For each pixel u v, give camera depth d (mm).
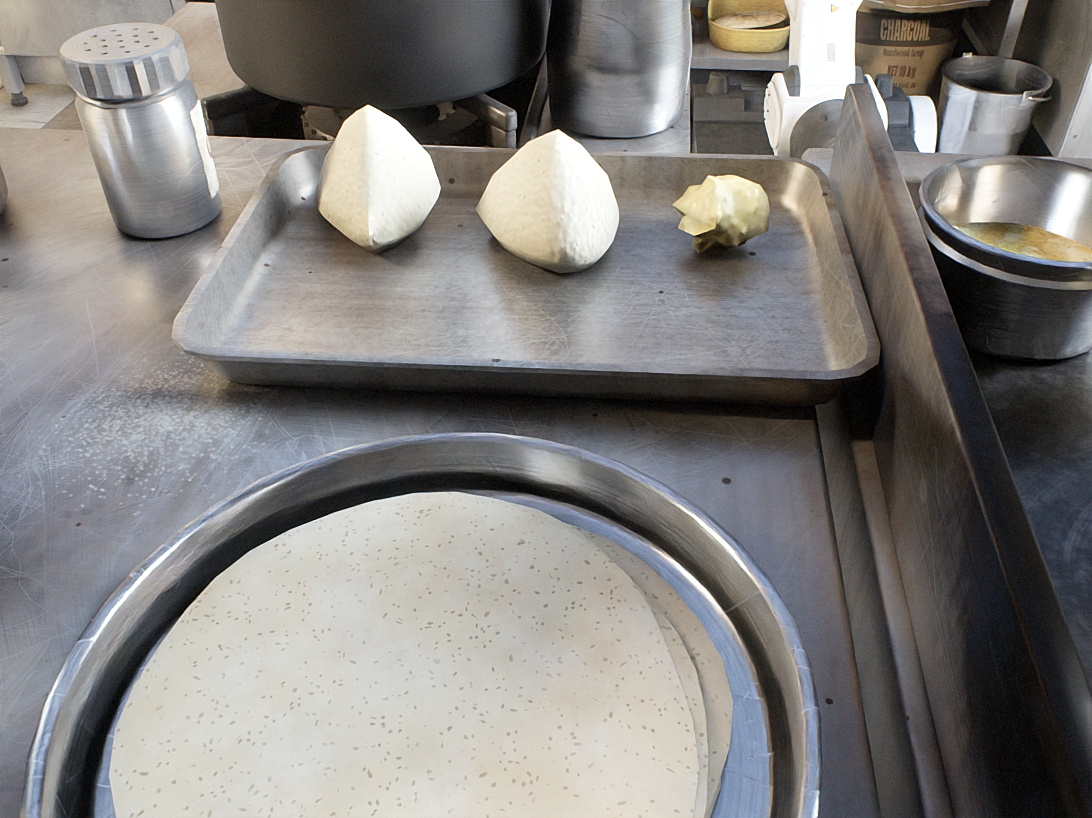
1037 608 253
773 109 1857
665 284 488
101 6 2444
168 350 451
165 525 367
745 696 307
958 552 300
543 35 814
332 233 529
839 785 286
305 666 300
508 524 347
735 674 313
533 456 366
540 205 471
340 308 474
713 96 2137
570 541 341
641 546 355
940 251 431
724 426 408
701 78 2765
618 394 416
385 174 496
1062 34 2143
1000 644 262
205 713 288
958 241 423
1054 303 414
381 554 335
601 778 272
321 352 408
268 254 509
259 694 293
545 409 417
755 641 314
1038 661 241
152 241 527
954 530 304
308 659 302
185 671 299
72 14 2466
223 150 611
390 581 326
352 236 497
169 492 381
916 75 2389
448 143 839
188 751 278
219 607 318
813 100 1807
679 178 549
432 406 419
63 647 325
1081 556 352
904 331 376
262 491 349
